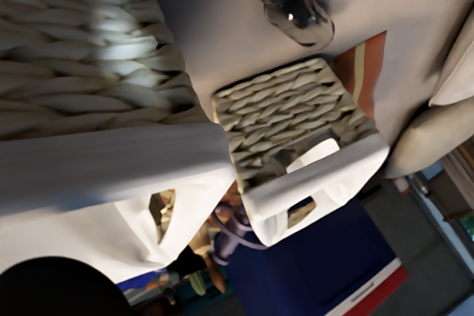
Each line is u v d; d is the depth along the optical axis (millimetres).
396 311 2401
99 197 87
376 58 470
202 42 247
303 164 491
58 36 112
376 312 2380
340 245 807
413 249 2639
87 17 127
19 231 143
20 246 141
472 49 487
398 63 540
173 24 212
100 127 105
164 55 149
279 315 627
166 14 201
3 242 138
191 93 148
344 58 414
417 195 2800
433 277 2550
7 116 82
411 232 2703
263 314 679
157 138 116
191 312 1764
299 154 316
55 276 79
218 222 514
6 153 75
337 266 759
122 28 142
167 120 132
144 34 151
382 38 428
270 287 639
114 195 92
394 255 894
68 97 100
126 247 182
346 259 789
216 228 745
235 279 748
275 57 329
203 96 307
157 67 144
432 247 2671
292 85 341
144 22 160
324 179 285
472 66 512
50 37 112
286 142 303
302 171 283
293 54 344
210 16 230
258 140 296
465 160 1539
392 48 477
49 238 149
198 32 235
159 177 107
